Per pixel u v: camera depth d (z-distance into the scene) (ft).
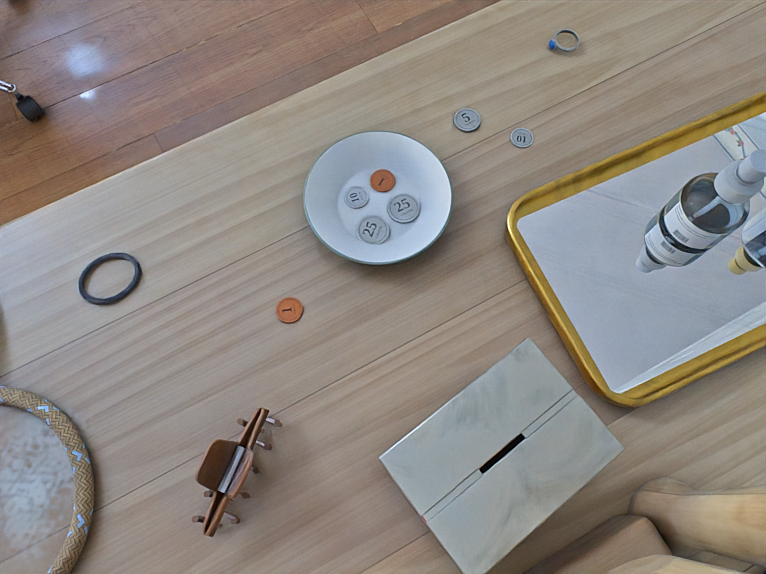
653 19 1.752
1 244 1.525
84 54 5.127
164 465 1.352
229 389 1.407
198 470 1.188
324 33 5.201
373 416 1.387
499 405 1.088
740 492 0.956
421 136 1.626
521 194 1.570
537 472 1.051
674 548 1.183
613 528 1.206
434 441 1.067
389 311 1.468
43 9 5.281
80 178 4.750
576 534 1.306
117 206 1.559
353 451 1.362
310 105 1.658
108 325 1.457
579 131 1.631
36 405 1.356
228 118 4.924
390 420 1.384
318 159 1.510
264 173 1.590
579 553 1.169
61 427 1.340
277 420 1.330
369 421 1.383
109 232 1.535
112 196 1.568
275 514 1.319
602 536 1.195
